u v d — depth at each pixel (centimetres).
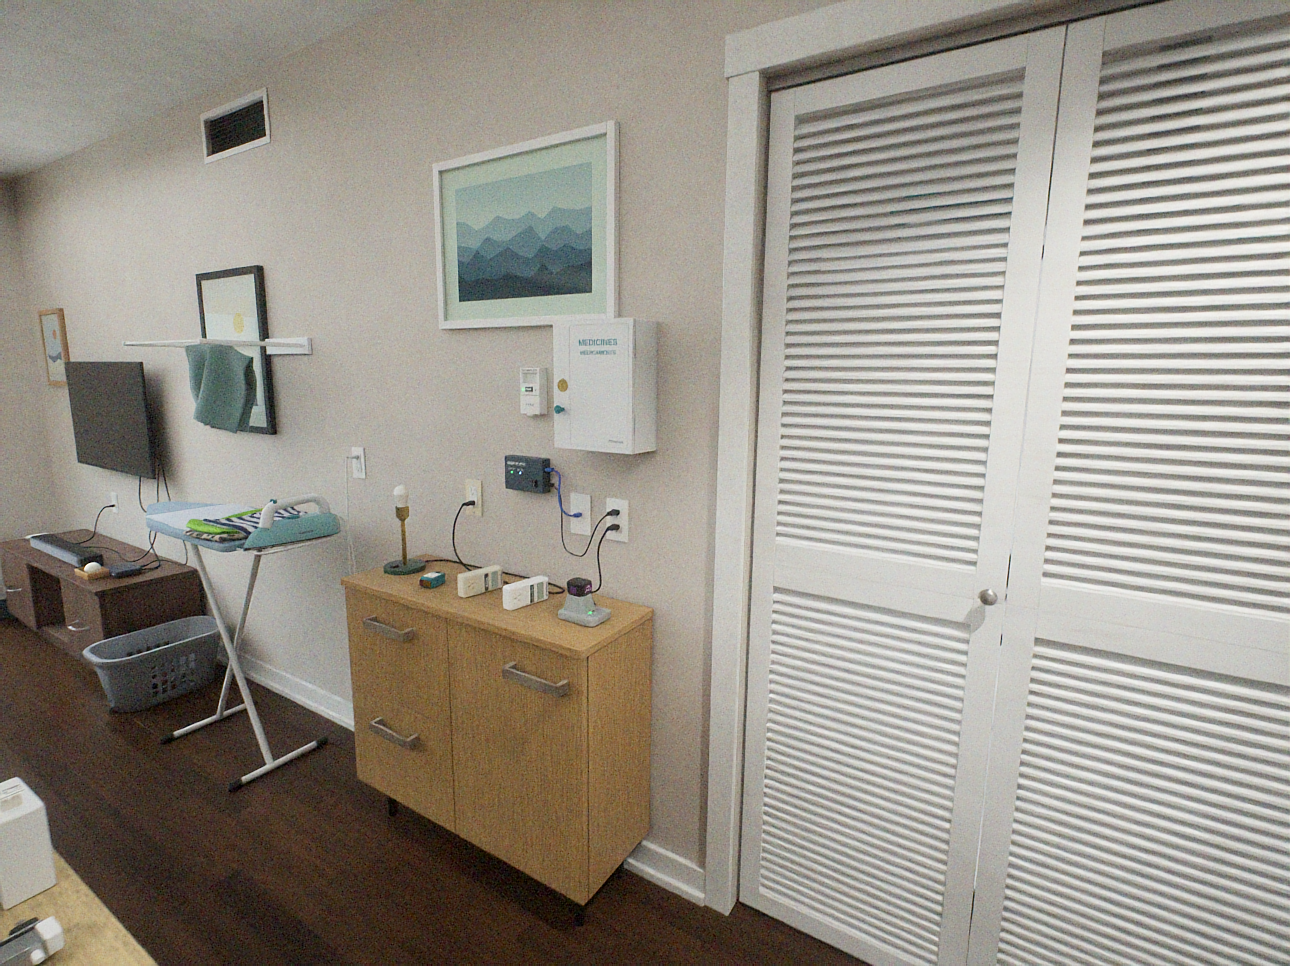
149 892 170.0
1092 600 117.4
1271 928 110.0
